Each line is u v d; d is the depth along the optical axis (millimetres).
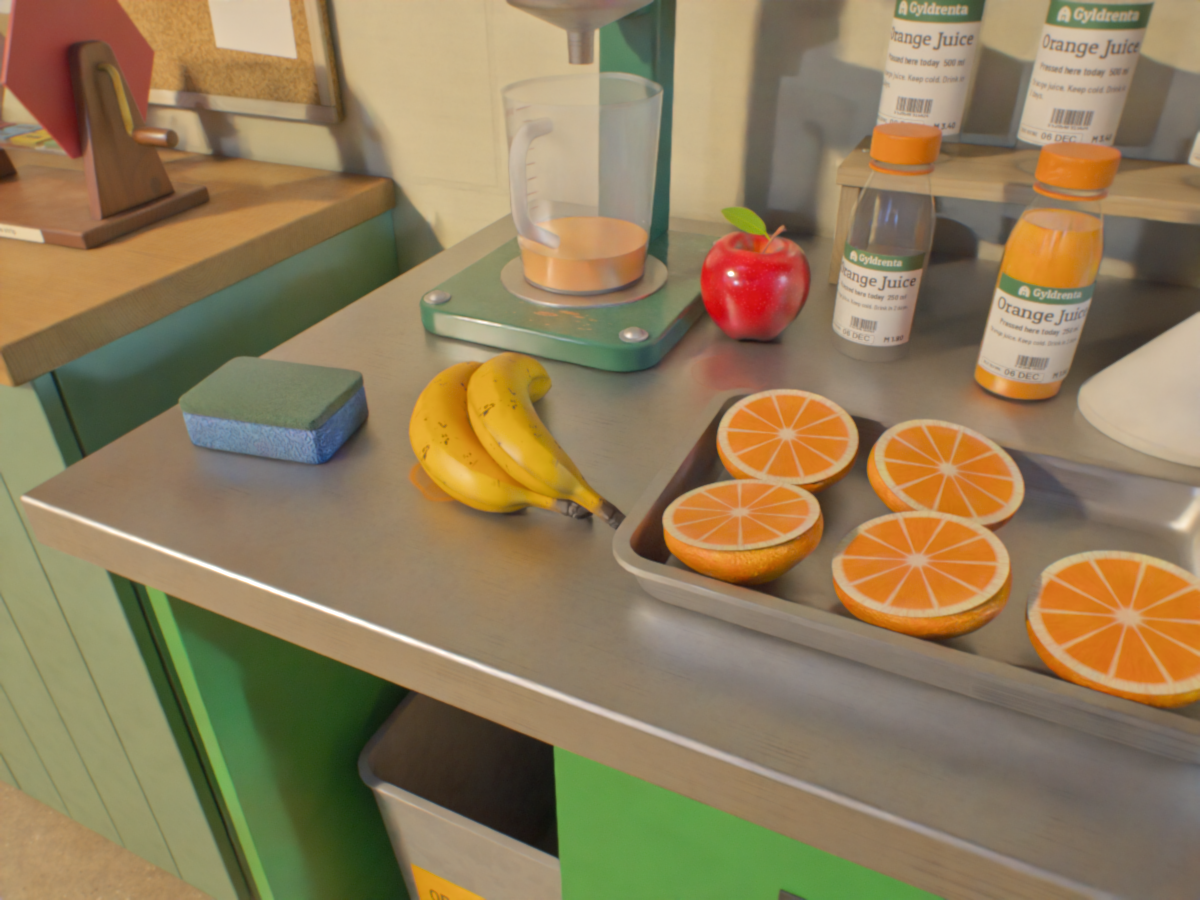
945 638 371
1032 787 334
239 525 477
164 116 1159
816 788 335
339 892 855
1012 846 313
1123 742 346
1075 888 302
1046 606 372
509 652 396
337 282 1011
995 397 584
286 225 907
